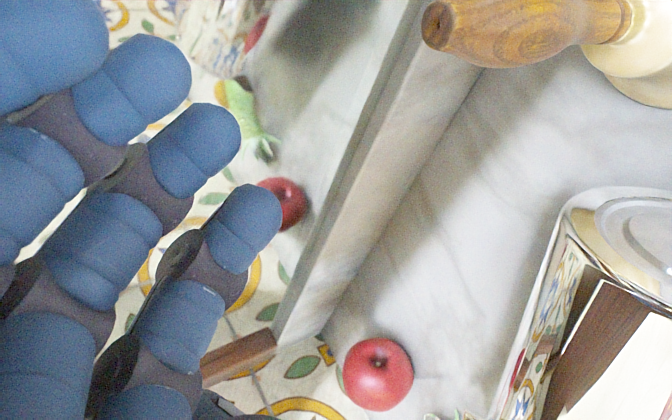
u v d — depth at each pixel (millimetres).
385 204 381
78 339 61
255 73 212
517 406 211
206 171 78
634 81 209
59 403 53
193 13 173
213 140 76
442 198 356
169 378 72
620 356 157
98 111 60
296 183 305
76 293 65
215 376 494
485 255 334
